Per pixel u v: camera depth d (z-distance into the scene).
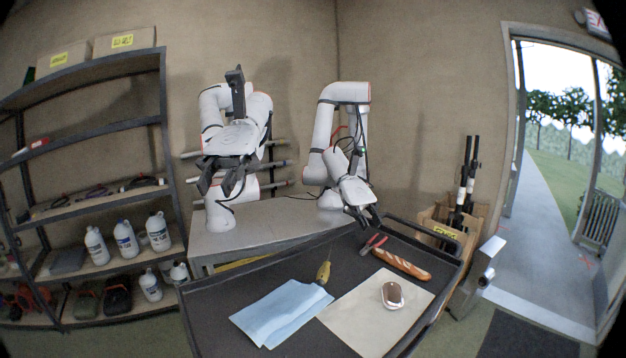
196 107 1.527
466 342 0.905
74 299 0.907
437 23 1.177
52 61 0.451
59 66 0.508
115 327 0.962
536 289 1.006
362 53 1.900
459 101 1.264
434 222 1.077
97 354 0.654
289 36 1.796
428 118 1.530
